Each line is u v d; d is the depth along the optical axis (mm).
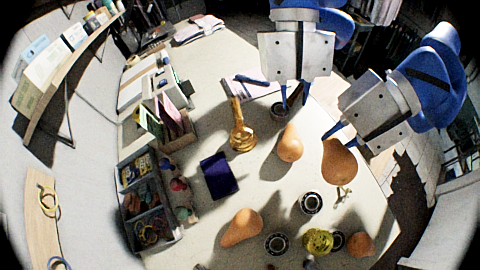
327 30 279
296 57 193
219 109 466
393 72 121
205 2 2955
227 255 290
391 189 982
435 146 963
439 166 826
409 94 101
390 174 1041
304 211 305
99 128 385
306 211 296
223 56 596
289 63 200
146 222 334
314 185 337
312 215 287
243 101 459
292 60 196
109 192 325
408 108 112
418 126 223
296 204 325
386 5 362
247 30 2393
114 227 272
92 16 243
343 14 221
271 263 271
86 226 183
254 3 3360
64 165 188
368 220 269
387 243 220
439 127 74
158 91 383
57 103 190
